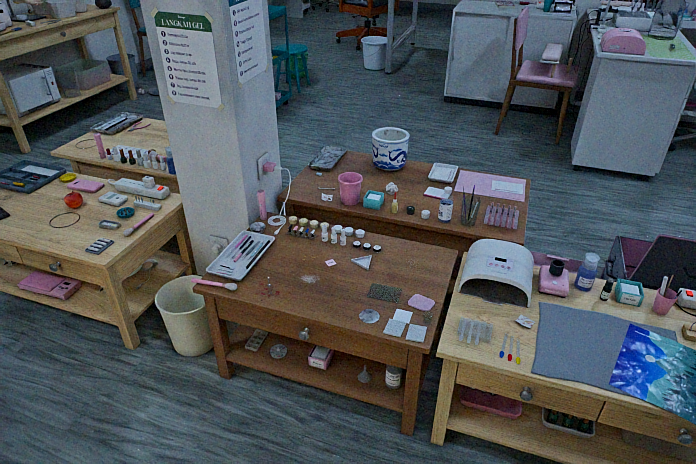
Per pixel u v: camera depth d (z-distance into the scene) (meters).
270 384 1.857
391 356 1.512
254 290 1.615
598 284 1.648
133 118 2.815
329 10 7.684
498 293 1.602
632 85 2.906
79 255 1.765
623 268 2.041
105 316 1.965
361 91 4.581
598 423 1.602
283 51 4.043
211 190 1.932
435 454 1.629
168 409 1.766
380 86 4.701
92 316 1.968
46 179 2.182
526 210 2.029
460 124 3.942
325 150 2.478
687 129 3.603
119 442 1.659
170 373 1.897
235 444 1.655
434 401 1.799
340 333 1.535
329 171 2.303
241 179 1.852
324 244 1.827
